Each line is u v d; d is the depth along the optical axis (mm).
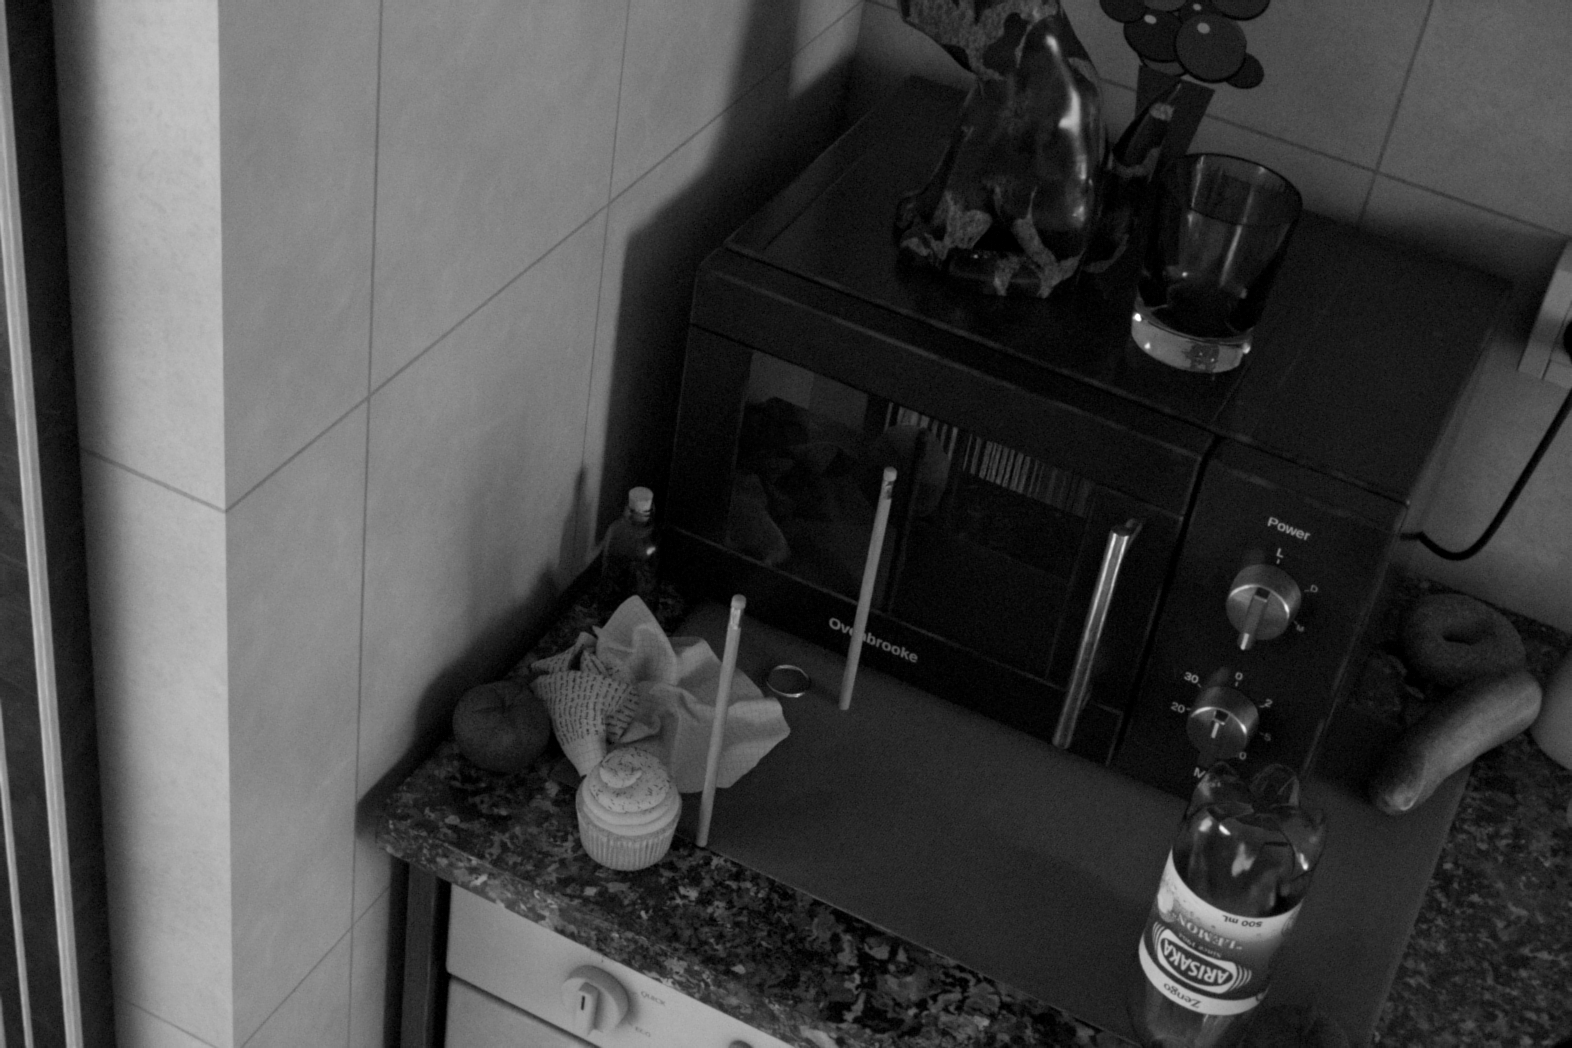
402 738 1397
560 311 1375
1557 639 1656
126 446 1111
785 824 1397
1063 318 1399
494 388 1330
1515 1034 1348
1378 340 1430
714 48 1440
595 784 1336
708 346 1420
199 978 1319
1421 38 1494
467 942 1458
